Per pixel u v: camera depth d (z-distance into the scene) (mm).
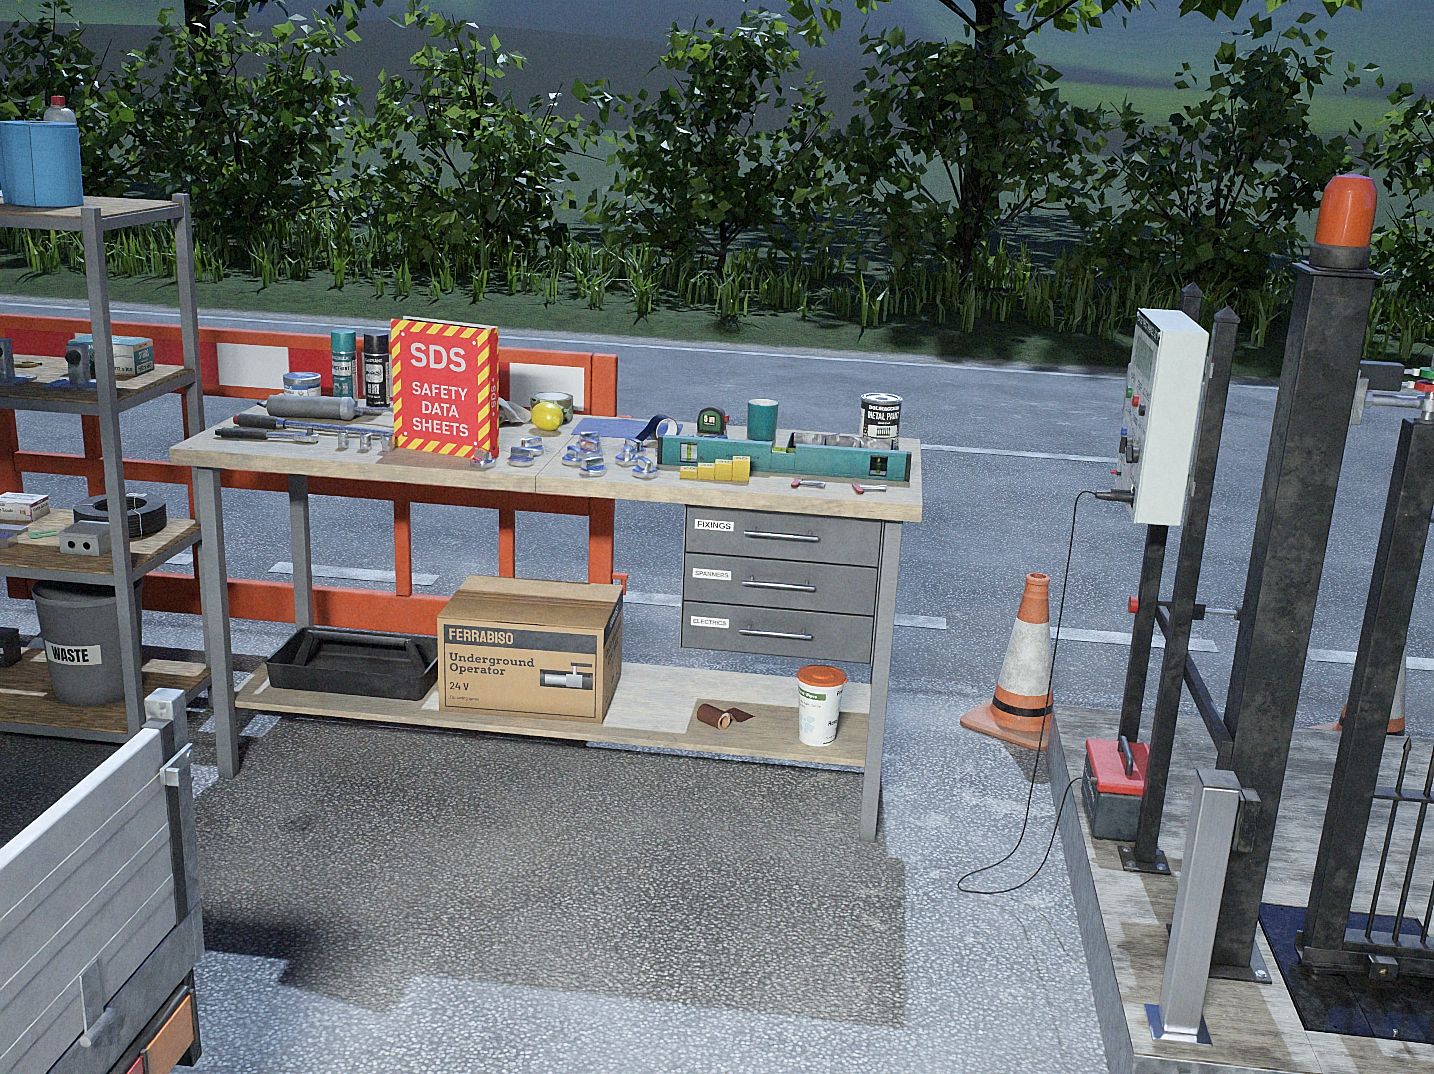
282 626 4698
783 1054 2750
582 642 3576
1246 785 2664
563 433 3690
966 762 3976
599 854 3421
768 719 3710
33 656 4080
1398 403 2463
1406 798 2666
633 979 2956
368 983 2903
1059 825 3635
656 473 3329
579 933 3104
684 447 3608
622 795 3705
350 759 3827
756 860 3427
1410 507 2494
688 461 3430
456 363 3359
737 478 3327
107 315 3343
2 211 3286
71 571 3539
